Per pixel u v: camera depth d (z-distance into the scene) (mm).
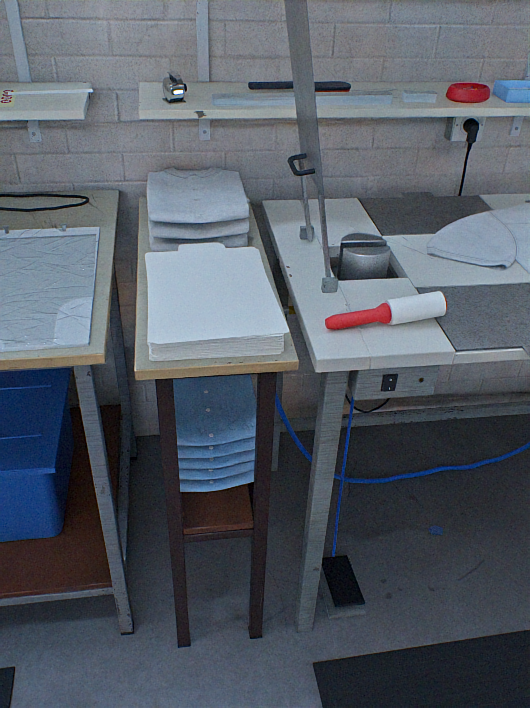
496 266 1357
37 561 1529
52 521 1547
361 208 1579
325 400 1175
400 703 1500
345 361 1088
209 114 1350
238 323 1079
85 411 1173
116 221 1478
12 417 1530
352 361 1090
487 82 1617
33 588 1471
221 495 1414
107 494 1310
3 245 1344
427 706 1499
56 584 1482
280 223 1494
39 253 1322
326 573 1741
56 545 1567
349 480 1973
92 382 1137
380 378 1138
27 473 1407
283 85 1461
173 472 1229
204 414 1398
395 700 1508
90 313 1150
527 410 2104
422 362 1114
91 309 1161
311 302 1220
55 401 1581
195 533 1351
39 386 1619
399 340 1128
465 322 1182
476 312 1212
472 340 1136
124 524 1652
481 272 1338
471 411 2069
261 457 1239
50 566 1519
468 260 1369
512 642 1631
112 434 1883
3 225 1384
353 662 1578
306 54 1034
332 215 1540
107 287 1238
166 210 1309
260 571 1458
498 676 1559
